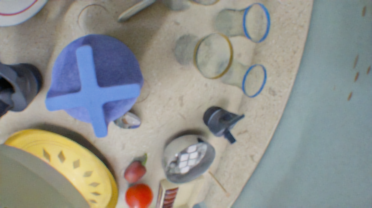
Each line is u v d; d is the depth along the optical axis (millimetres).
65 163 196
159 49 196
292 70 207
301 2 166
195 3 117
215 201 424
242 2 214
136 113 224
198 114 283
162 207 366
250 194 315
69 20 127
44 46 125
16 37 102
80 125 189
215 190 423
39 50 123
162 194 309
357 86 126
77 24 134
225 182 381
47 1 104
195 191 391
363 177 114
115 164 248
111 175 229
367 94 115
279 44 221
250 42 262
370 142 111
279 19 210
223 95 291
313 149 191
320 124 181
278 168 252
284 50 215
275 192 253
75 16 129
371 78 108
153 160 285
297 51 194
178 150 232
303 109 207
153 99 227
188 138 251
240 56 266
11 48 103
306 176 198
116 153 239
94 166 225
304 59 196
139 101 218
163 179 324
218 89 278
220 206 401
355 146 130
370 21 94
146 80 209
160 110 242
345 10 119
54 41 129
